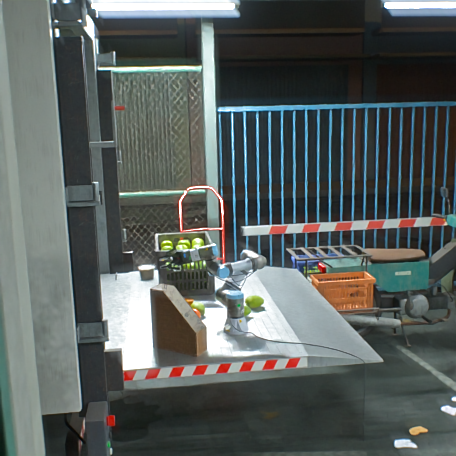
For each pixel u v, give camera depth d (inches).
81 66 88.68
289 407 152.08
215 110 212.74
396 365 174.96
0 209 43.84
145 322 126.52
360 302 180.19
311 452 131.98
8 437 43.58
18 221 49.47
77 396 93.17
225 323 120.17
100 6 174.86
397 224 209.21
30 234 87.39
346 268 181.61
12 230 47.41
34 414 51.83
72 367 92.15
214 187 218.04
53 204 86.99
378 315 172.43
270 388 162.68
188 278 143.43
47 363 91.51
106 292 147.71
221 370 105.87
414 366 173.97
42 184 86.23
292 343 113.27
